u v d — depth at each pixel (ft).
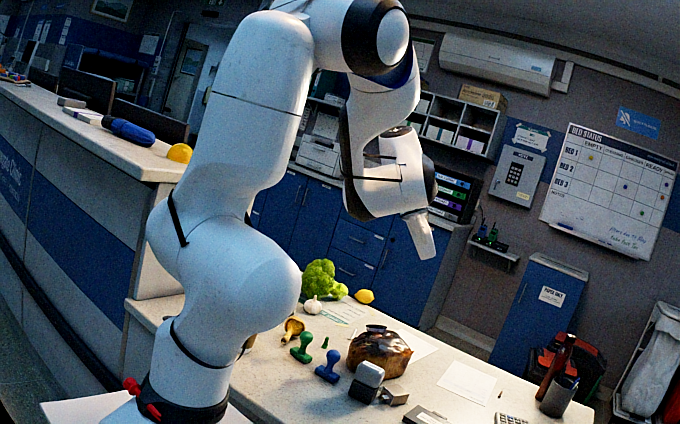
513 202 11.309
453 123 11.173
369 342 3.668
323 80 13.384
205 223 1.706
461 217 10.947
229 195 1.776
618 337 9.808
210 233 1.653
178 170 3.511
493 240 11.127
